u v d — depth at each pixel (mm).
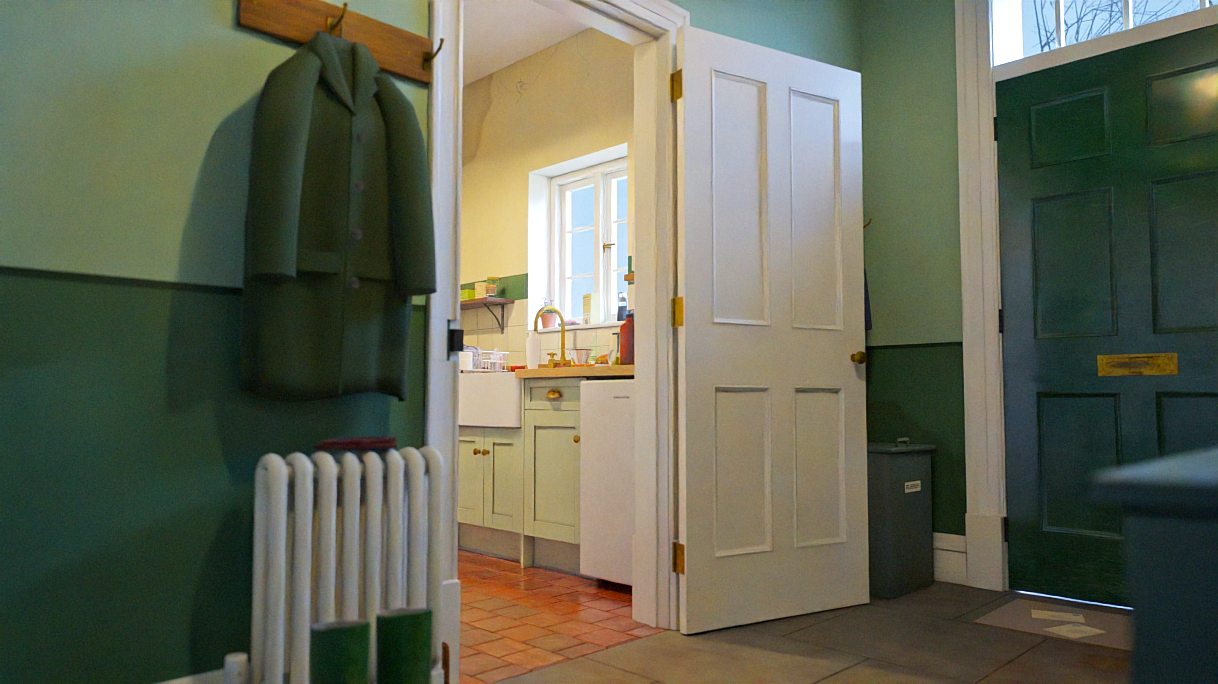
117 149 1645
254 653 1723
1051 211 3270
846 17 3789
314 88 1814
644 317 2888
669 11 2867
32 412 1528
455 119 2218
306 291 1803
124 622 1621
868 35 3852
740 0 3195
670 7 2860
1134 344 3039
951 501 3493
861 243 3167
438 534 1960
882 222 3765
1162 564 537
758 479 2873
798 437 2974
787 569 2903
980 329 3420
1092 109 3180
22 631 1504
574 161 4589
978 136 3457
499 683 2237
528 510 3746
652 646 2571
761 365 2888
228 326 1783
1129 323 3053
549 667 2370
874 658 2454
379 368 1931
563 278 4886
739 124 2907
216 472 1754
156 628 1661
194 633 1711
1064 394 3202
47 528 1537
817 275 3060
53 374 1553
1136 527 549
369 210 1894
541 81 4763
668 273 2825
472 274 5173
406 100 1954
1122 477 554
